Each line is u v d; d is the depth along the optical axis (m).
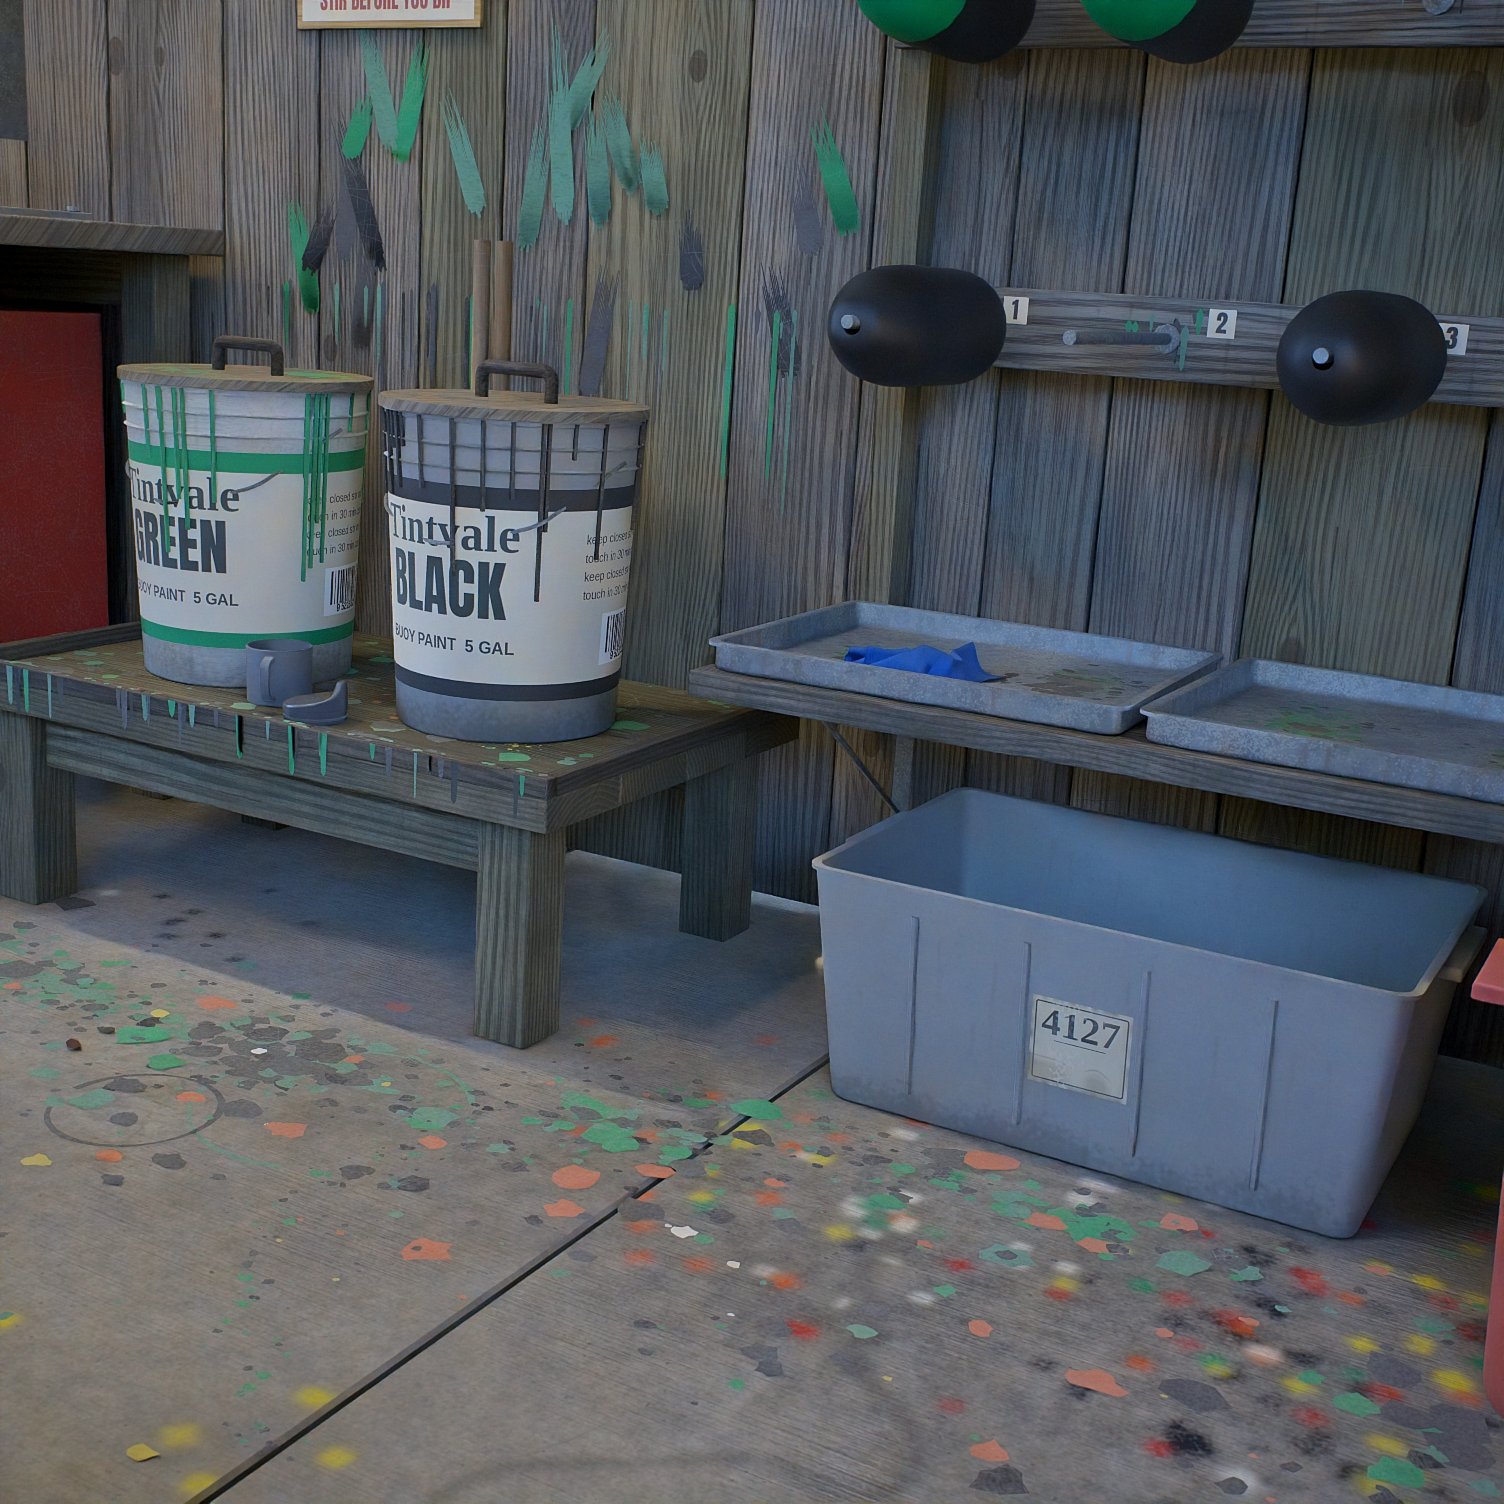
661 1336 1.539
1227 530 2.169
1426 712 2.010
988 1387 1.495
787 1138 1.908
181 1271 1.591
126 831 2.769
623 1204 1.751
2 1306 1.523
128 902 2.472
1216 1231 1.771
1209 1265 1.705
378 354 2.715
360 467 2.436
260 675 2.259
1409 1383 1.537
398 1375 1.462
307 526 2.357
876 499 2.322
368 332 2.717
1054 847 2.227
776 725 2.395
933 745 2.402
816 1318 1.580
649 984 2.299
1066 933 1.815
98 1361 1.456
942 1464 1.393
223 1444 1.365
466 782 2.015
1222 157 2.095
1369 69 2.005
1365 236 2.038
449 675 2.169
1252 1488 1.388
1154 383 2.179
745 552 2.483
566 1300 1.583
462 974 2.294
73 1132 1.827
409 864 2.698
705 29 2.373
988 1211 1.782
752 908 2.600
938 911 1.879
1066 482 2.252
